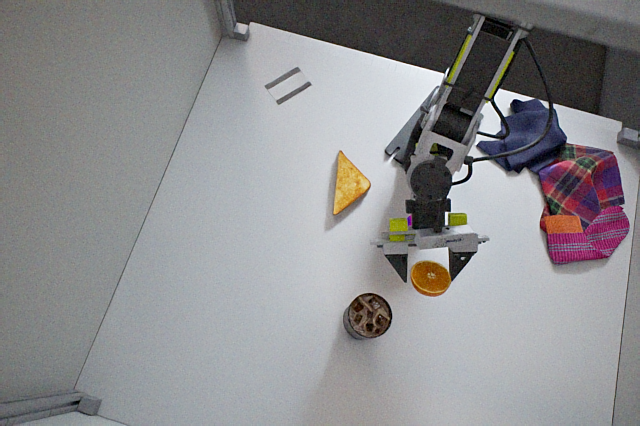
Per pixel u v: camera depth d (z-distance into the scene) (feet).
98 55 2.230
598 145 3.533
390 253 2.762
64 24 1.940
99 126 2.415
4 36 1.659
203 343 3.096
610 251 3.287
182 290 3.191
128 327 3.119
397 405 3.004
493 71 2.452
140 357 3.066
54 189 2.200
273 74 3.667
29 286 2.230
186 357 3.070
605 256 3.247
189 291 3.190
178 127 3.435
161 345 3.089
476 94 2.503
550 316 3.173
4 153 1.823
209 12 3.375
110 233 2.878
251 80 3.650
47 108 1.988
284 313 3.157
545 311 3.182
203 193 3.387
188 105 3.499
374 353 3.092
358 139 3.521
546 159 3.462
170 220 3.327
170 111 3.216
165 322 3.131
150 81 2.811
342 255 3.272
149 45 2.674
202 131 3.523
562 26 0.766
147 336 3.104
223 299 3.178
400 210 3.370
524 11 0.761
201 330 3.119
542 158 3.477
